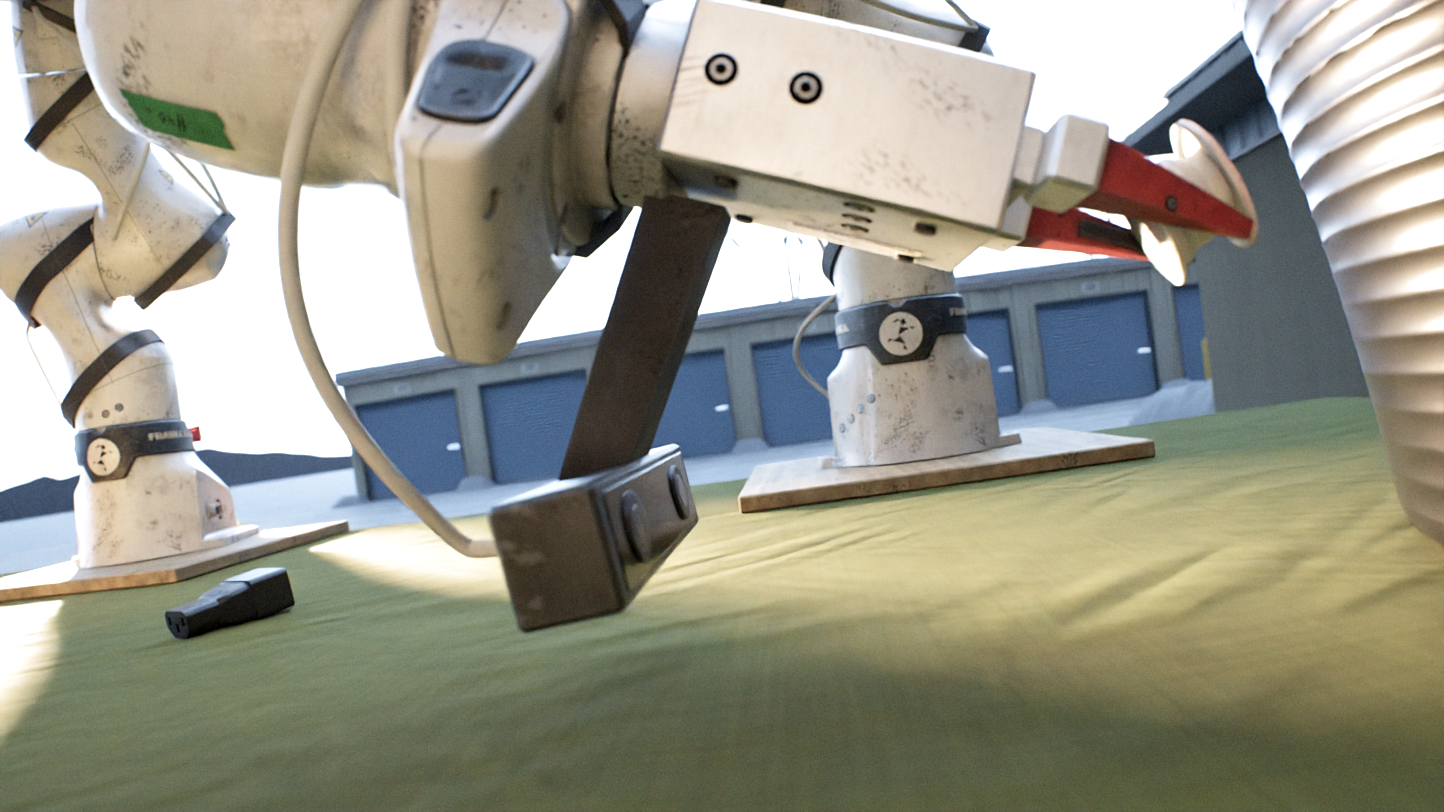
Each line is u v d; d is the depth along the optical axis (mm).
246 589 471
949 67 203
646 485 245
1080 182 190
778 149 208
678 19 223
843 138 206
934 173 205
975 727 200
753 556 478
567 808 186
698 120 210
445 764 221
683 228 238
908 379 759
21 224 804
